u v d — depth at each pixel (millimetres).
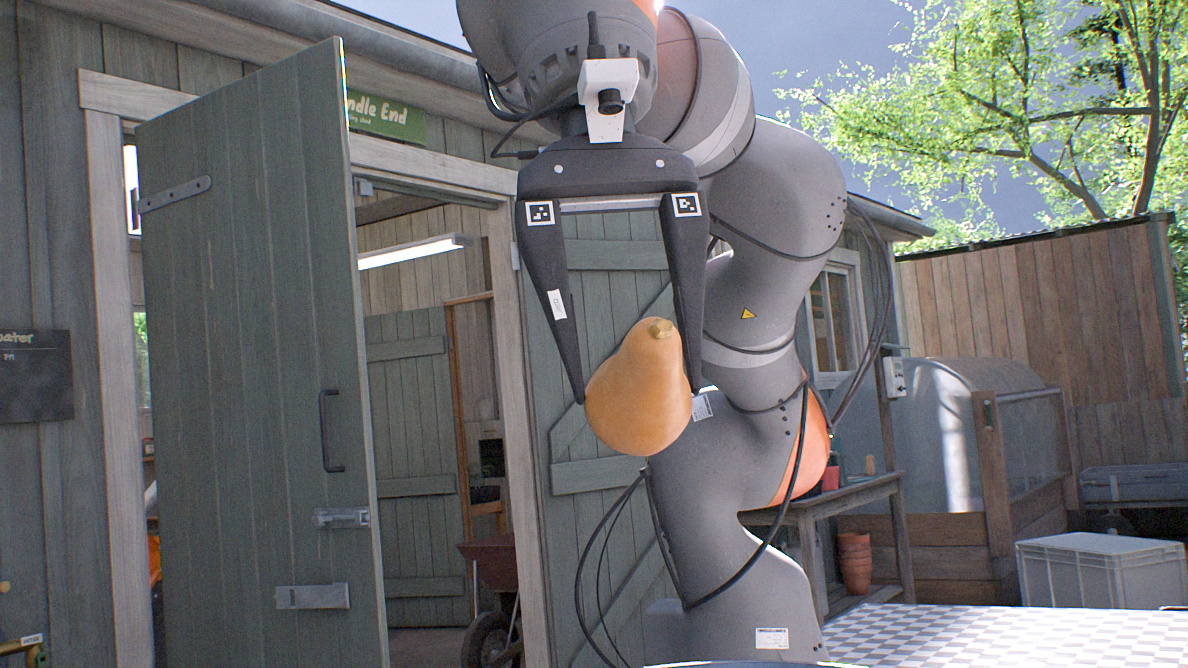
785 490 1359
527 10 745
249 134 2215
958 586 5439
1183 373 7711
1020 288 7848
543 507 3627
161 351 2418
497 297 3765
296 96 2119
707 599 1320
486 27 782
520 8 750
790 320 1210
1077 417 7454
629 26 730
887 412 5131
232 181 2252
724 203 1088
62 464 2275
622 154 712
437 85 3188
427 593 6405
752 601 1311
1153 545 4513
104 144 2441
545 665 3627
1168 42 15759
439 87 3195
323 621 2061
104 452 2355
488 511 6953
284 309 2140
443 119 3482
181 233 2370
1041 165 16781
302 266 2105
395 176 3276
